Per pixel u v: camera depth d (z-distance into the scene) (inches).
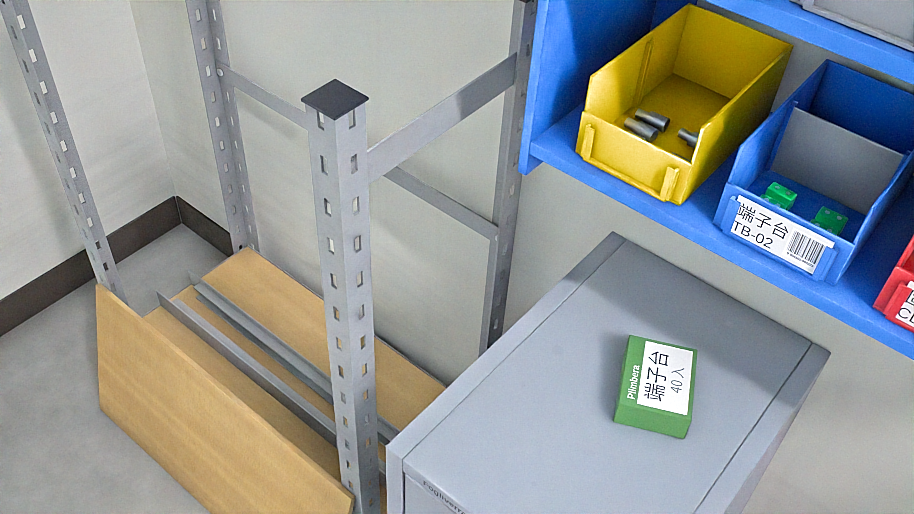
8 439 59.55
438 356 58.90
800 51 30.49
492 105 42.26
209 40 53.39
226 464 52.75
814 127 27.74
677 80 33.29
